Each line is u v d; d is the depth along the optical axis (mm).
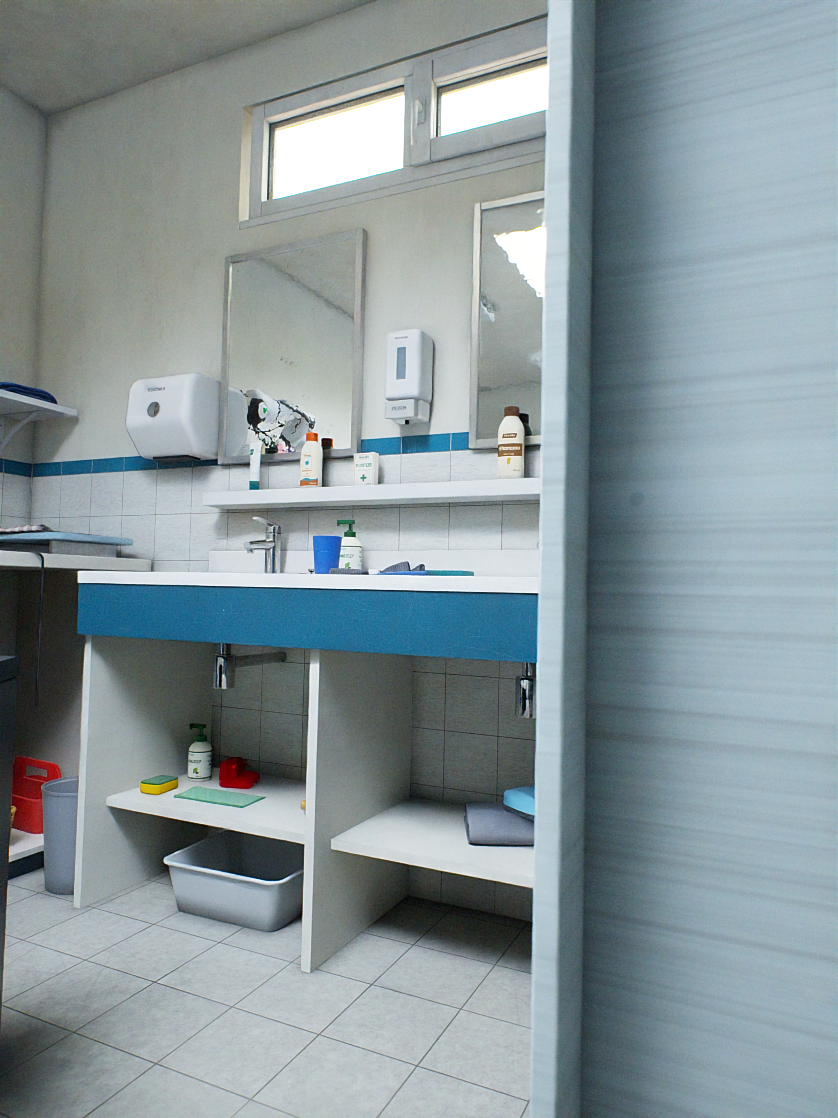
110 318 2622
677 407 374
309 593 1629
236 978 1583
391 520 2113
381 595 1554
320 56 2298
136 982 1558
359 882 1801
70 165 2747
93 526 2604
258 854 2119
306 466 2154
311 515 2227
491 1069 1300
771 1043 342
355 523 2162
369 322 2178
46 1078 1249
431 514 2061
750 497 357
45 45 2440
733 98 370
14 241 2692
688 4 381
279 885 1782
